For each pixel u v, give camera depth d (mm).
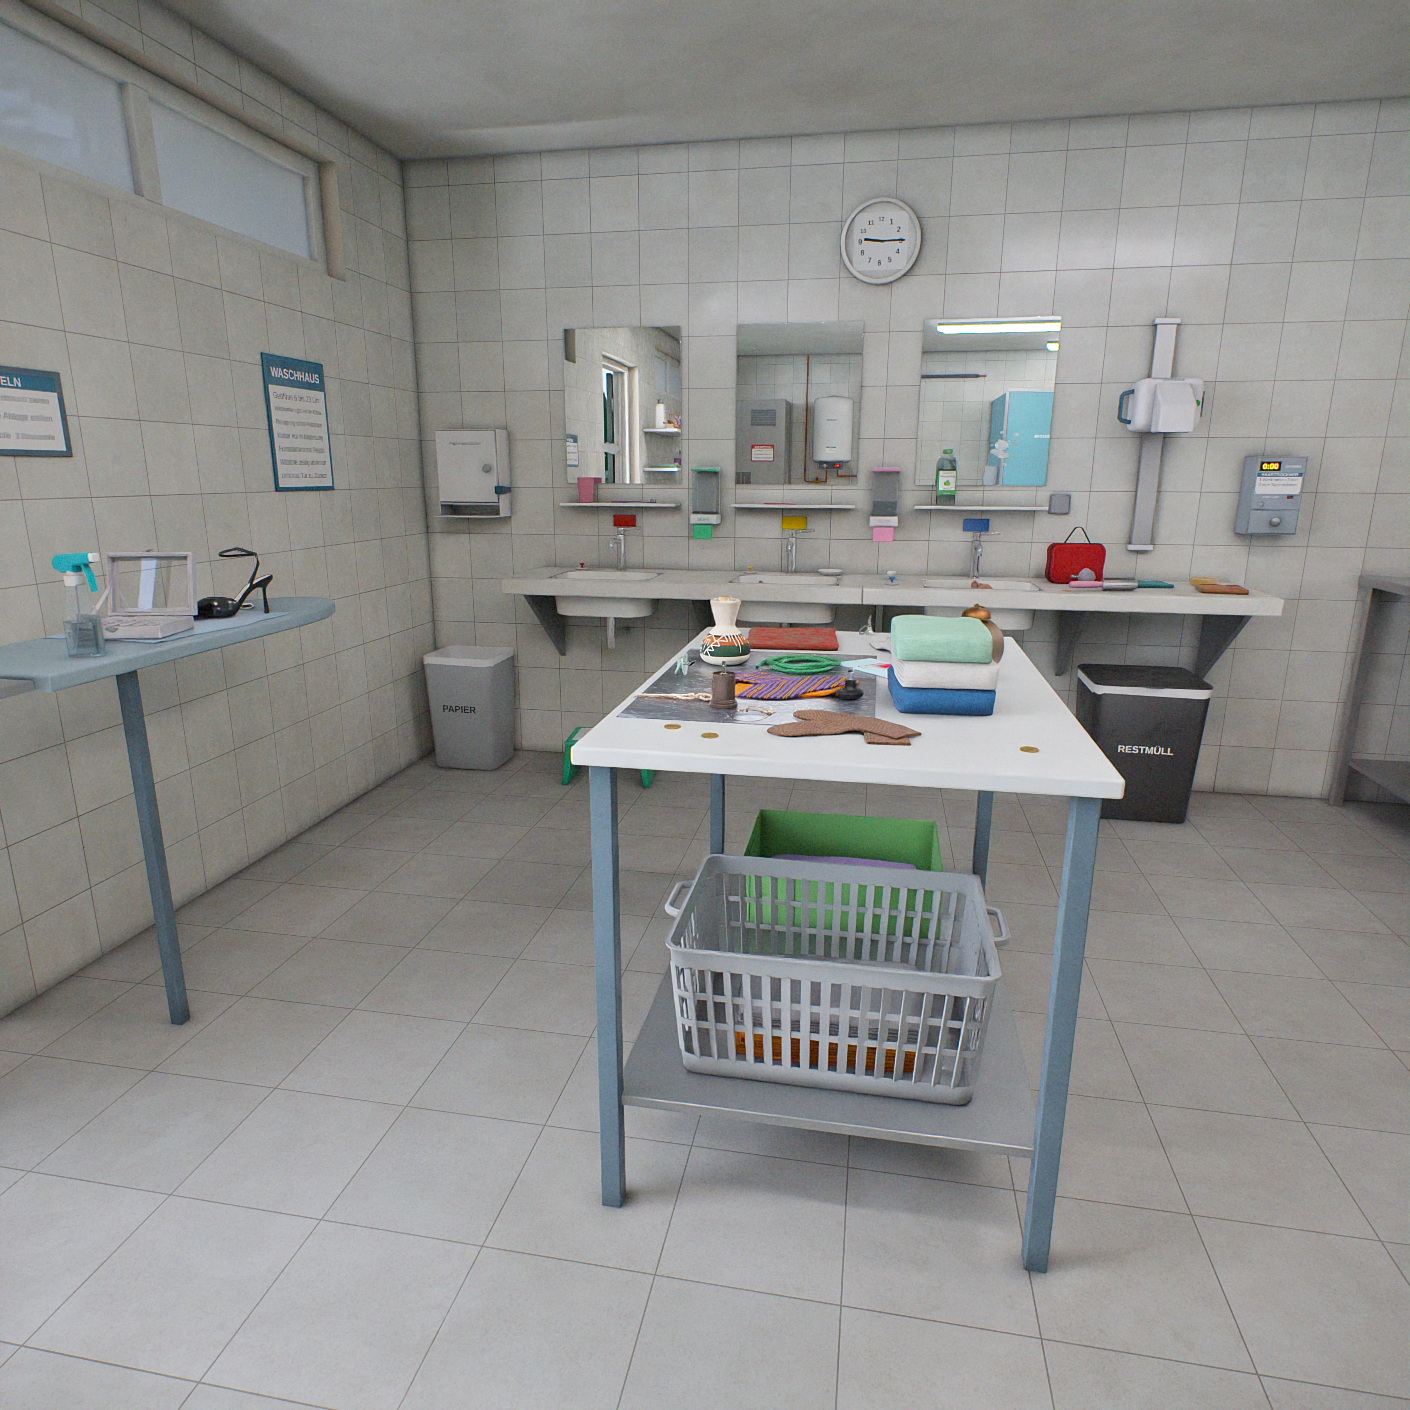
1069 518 3603
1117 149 3275
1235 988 2323
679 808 3554
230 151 2924
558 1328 1395
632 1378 1319
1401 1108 1885
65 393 2266
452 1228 1579
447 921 2656
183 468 2660
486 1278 1482
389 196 3671
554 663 4157
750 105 3167
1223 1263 1514
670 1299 1445
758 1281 1478
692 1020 1604
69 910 2351
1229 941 2557
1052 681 3767
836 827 2429
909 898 2072
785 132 3418
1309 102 3127
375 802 3608
